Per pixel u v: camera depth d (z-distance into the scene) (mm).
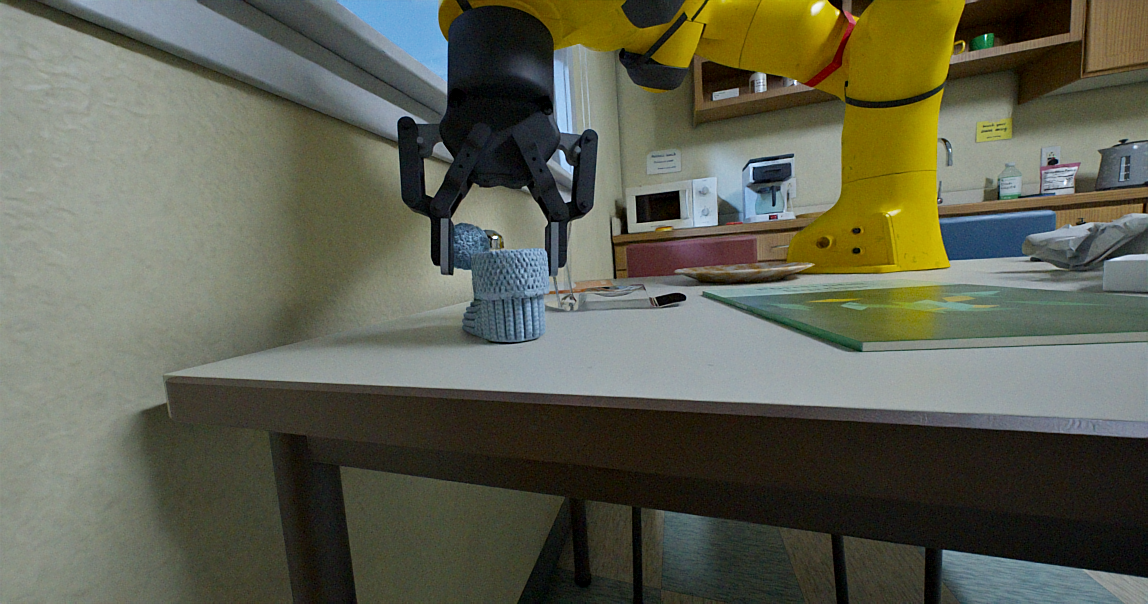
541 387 158
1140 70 1660
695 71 2109
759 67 643
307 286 364
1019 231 847
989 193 1998
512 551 763
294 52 346
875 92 535
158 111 264
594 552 1024
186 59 279
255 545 311
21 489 203
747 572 926
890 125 538
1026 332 169
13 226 204
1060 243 408
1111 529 129
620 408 138
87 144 231
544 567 919
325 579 259
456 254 276
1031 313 205
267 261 330
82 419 225
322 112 384
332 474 265
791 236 1807
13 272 203
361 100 419
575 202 272
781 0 587
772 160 1882
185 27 269
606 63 2180
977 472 107
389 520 452
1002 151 1979
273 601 323
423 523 510
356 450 237
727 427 127
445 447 165
